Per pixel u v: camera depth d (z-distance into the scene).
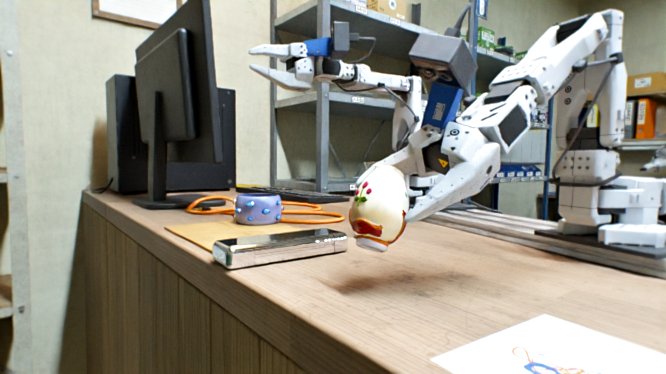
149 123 0.941
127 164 1.175
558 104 0.463
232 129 1.373
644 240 0.423
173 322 0.552
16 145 0.985
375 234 0.317
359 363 0.240
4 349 1.275
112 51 1.404
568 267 0.433
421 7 2.415
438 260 0.454
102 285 1.067
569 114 0.455
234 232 0.588
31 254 1.299
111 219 0.921
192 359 0.492
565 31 0.425
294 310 0.300
